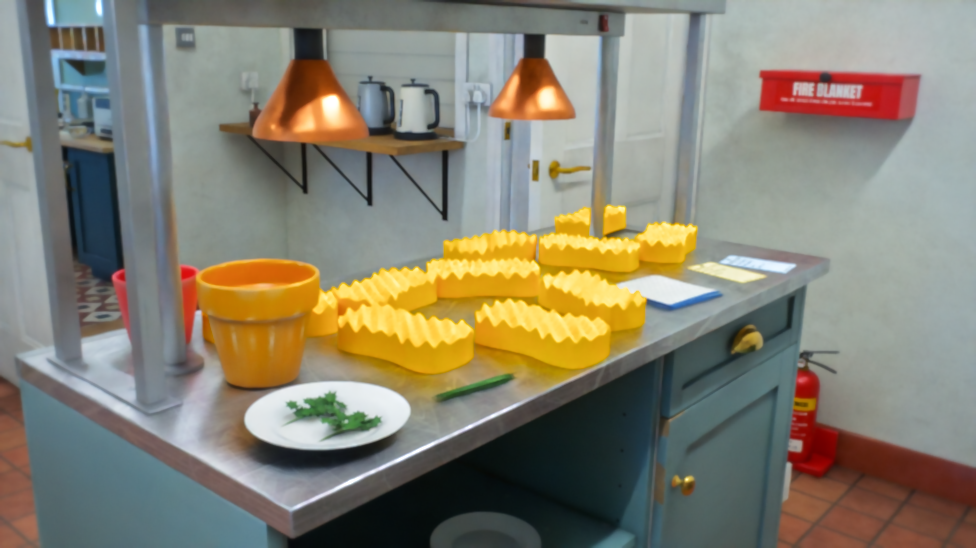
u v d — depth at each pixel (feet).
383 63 14.025
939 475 8.756
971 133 8.071
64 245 3.544
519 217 12.203
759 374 5.464
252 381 3.397
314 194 14.462
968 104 8.044
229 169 14.066
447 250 5.276
